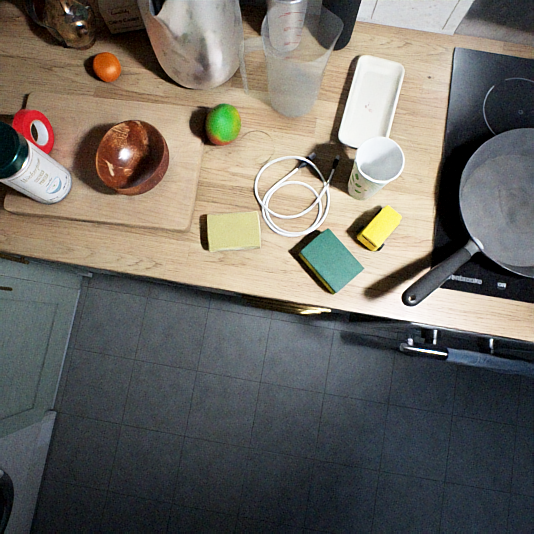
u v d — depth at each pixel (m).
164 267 0.596
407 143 0.623
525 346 0.740
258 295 0.592
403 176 0.616
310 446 1.424
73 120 0.608
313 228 0.597
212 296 1.503
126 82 0.640
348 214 0.607
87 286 1.510
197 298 1.502
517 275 0.588
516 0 0.567
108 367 1.467
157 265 0.597
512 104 0.627
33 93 0.615
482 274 0.588
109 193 0.591
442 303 0.587
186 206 0.587
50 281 1.210
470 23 0.624
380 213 0.562
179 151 0.600
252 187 0.614
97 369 1.466
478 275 0.588
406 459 1.416
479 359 0.756
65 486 1.407
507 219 0.595
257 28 0.654
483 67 0.637
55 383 1.438
